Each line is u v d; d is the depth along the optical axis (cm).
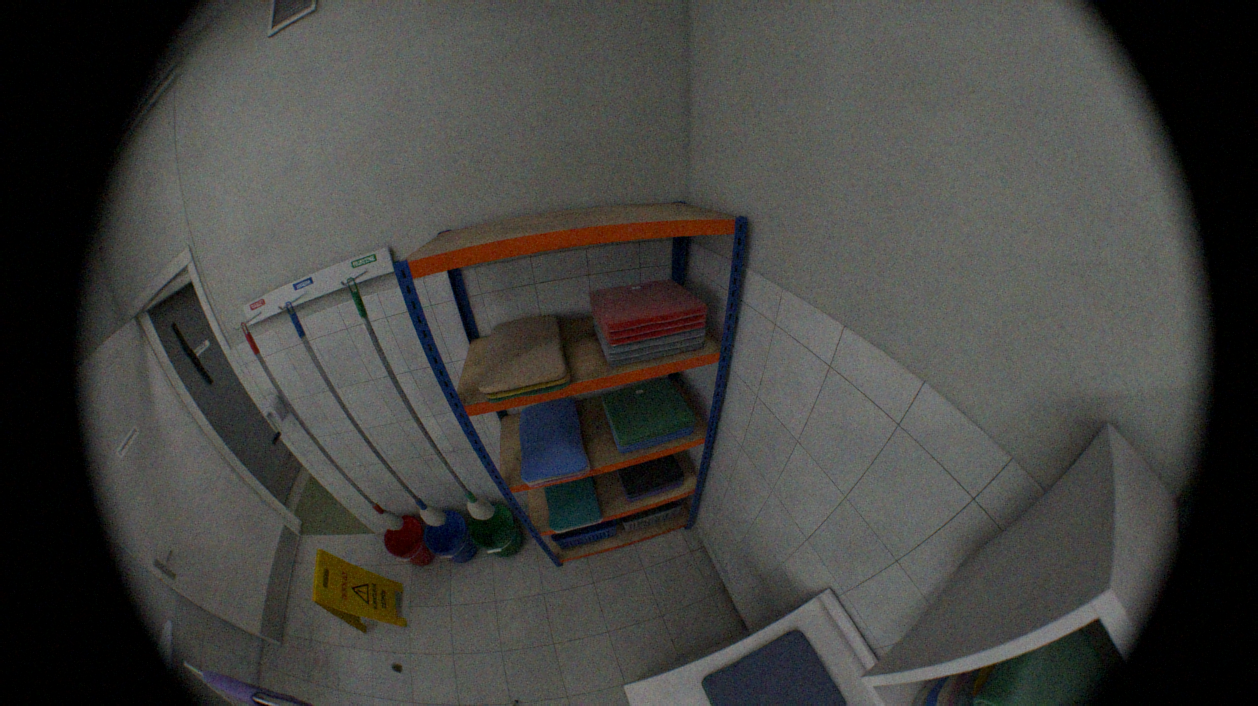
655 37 67.0
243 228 42.5
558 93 70.8
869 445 50.2
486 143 72.3
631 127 84.0
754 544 101.5
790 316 68.4
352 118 48.7
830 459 61.6
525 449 104.5
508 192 83.4
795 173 55.2
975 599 14.2
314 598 58.1
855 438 53.8
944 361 33.8
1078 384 12.5
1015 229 18.5
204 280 37.1
